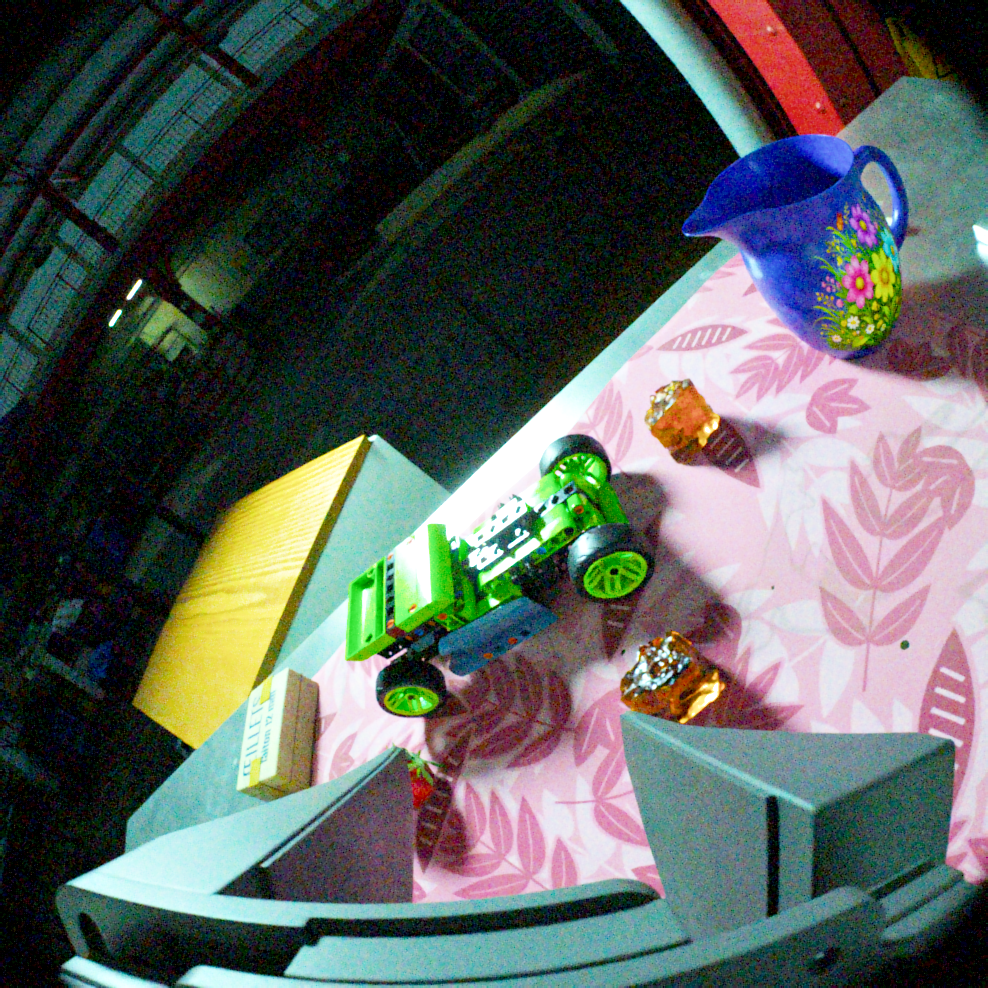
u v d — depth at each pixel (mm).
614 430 427
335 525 952
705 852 66
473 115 6348
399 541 1039
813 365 321
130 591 3478
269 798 444
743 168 284
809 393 313
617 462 406
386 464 1051
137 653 4790
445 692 373
